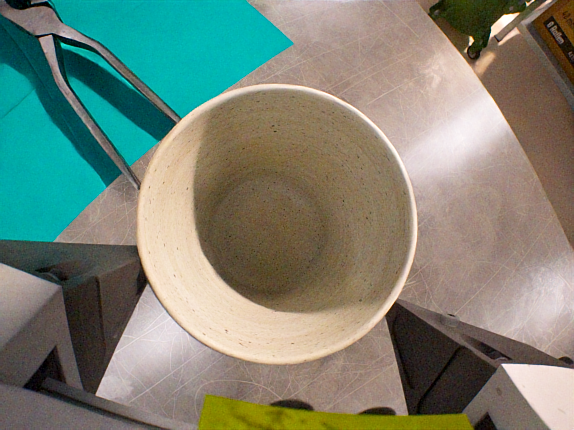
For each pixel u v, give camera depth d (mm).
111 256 81
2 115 176
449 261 190
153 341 172
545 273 195
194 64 189
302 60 195
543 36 997
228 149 125
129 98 184
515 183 200
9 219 170
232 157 134
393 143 194
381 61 200
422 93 200
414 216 97
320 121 110
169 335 173
